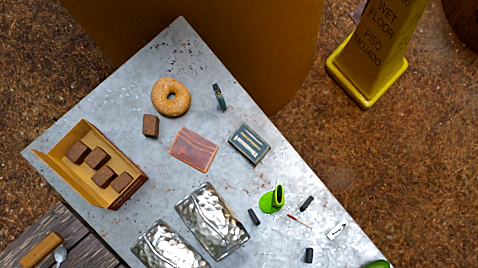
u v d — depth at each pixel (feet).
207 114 2.386
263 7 2.596
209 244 2.355
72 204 2.340
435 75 5.033
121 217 2.379
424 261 5.235
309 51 4.112
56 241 2.963
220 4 2.379
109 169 2.269
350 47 4.276
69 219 3.261
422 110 5.053
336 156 4.973
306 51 3.958
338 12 4.820
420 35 4.965
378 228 5.120
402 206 5.133
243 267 2.493
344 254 2.564
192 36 2.337
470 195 5.227
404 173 5.097
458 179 5.191
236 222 2.378
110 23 2.603
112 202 2.229
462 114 5.120
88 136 2.311
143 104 2.338
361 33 3.968
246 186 2.451
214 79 2.373
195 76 2.358
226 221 2.328
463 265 5.306
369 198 5.071
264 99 4.160
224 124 2.403
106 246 3.355
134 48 2.894
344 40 4.857
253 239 2.485
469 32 4.826
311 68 4.841
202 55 2.353
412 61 4.982
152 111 2.347
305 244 2.527
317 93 4.876
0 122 4.484
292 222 2.505
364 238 2.570
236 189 2.445
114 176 2.305
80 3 2.486
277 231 2.499
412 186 5.125
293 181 2.483
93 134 2.313
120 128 2.334
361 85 4.660
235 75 3.356
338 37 4.847
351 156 4.996
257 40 2.951
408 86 5.004
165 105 2.270
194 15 2.425
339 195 5.021
